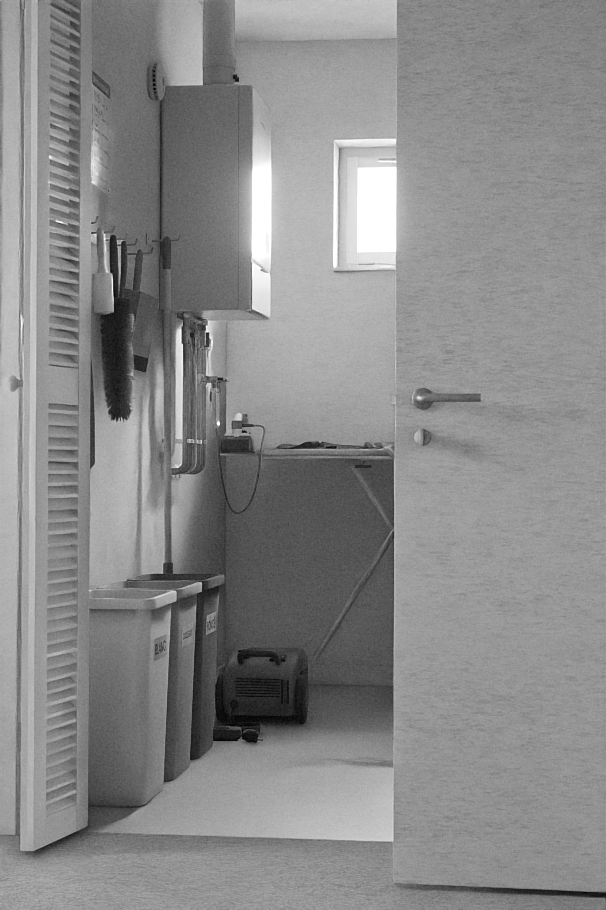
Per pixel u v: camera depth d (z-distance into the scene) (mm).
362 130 6679
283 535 6705
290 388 6706
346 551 6674
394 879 3451
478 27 3438
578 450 3400
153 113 5445
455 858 3432
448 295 3443
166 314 5393
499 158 3429
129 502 5140
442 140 3448
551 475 3408
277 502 6709
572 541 3400
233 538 6730
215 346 6506
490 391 3428
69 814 3883
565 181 3408
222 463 6659
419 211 3454
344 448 6521
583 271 3401
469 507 3433
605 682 3388
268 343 6719
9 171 3952
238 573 6726
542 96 3417
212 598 5084
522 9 3424
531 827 3409
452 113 3445
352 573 6670
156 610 4330
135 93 5201
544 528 3409
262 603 6713
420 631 3447
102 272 4597
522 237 3421
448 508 3440
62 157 3849
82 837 3921
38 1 3730
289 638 6699
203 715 5009
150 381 5413
